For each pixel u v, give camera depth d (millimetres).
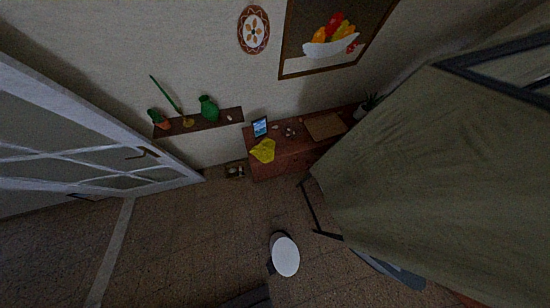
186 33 647
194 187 1840
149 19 593
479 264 426
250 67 848
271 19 683
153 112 839
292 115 1400
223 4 602
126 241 1557
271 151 1177
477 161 366
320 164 1007
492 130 346
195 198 1767
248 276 1390
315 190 1822
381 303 1335
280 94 1105
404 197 515
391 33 951
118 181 1333
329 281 1382
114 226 1631
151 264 1454
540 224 339
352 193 760
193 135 1253
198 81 838
